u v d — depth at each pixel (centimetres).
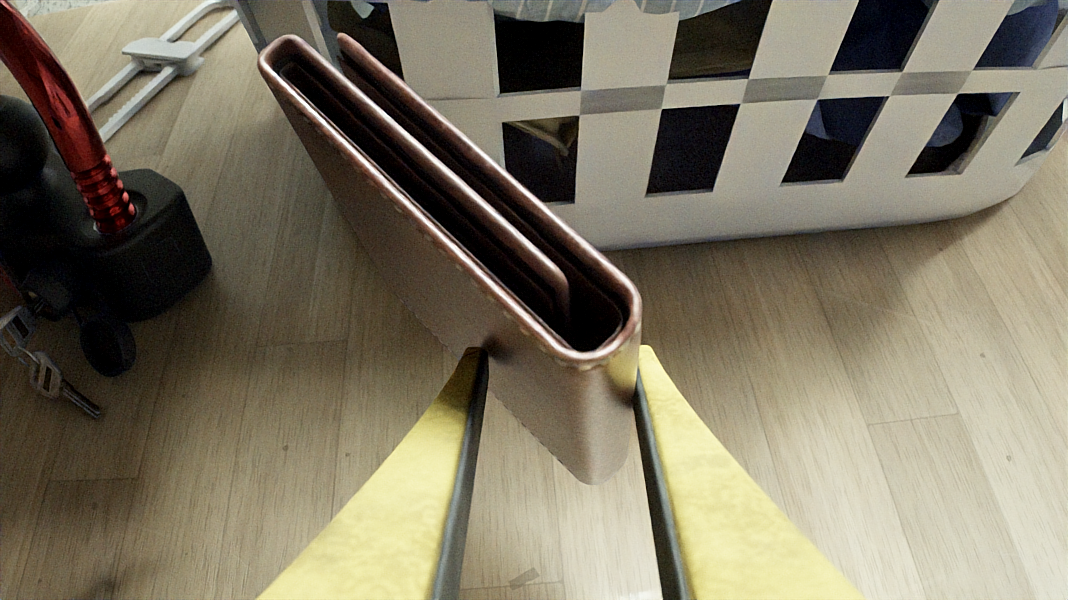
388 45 31.1
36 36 29.4
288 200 42.6
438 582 10.5
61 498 31.0
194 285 38.1
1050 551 27.4
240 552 29.3
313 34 28.2
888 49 37.2
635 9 27.1
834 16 27.8
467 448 13.9
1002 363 33.4
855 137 35.9
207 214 42.3
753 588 10.1
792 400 32.8
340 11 32.3
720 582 10.2
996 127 33.1
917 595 26.9
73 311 34.4
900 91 31.0
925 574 27.4
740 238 38.6
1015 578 26.9
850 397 32.7
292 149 45.6
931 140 34.9
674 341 35.1
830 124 36.1
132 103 48.9
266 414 33.5
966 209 37.9
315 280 38.6
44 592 28.1
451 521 11.8
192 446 32.5
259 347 36.0
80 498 30.9
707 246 38.9
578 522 29.7
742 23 31.7
